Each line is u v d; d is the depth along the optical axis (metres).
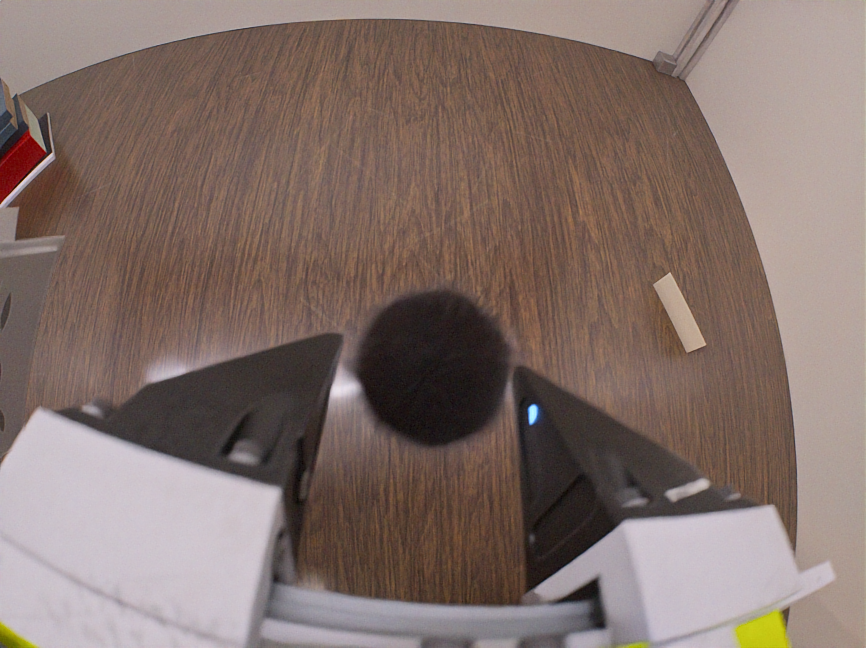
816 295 0.321
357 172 0.381
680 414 0.337
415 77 0.433
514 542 0.292
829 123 0.264
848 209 0.263
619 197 0.406
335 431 0.306
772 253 0.390
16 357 0.096
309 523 0.282
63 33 0.338
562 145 0.420
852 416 0.260
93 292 0.315
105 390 0.290
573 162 0.414
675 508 0.059
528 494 0.090
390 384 0.090
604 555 0.054
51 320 0.300
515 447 0.316
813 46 0.249
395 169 0.386
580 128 0.434
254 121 0.393
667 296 0.361
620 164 0.423
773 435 0.340
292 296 0.336
